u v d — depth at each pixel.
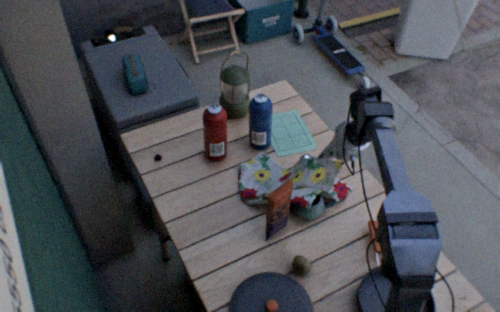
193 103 2.007
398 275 0.727
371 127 0.886
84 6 2.598
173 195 1.287
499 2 3.375
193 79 2.706
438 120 2.536
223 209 1.261
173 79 2.049
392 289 0.764
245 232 1.215
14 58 1.139
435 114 2.567
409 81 2.750
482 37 3.070
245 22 2.831
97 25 2.713
